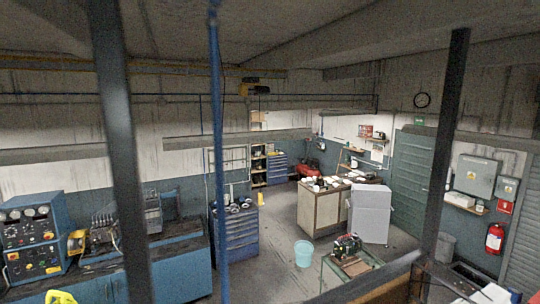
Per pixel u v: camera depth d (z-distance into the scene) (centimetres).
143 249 52.4
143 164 313.8
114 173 47.2
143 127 305.8
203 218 365.3
